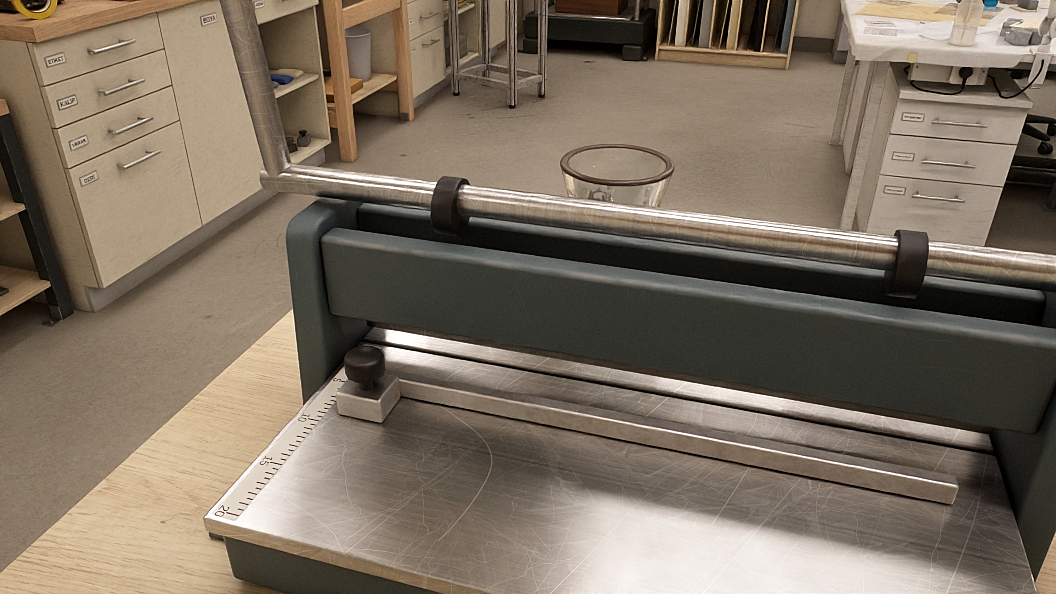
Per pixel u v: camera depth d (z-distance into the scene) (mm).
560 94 4861
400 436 548
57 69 2240
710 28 5444
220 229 3145
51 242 2496
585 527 475
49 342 2440
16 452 1999
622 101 4729
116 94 2456
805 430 554
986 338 458
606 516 483
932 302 516
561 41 6166
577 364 624
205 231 3059
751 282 547
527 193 546
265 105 558
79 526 570
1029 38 2632
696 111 4553
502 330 559
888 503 493
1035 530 490
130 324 2531
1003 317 507
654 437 534
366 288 577
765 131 4237
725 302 497
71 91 2296
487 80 4626
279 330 800
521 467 521
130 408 2155
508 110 4568
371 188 571
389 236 570
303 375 618
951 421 530
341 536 469
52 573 533
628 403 581
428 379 579
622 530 473
